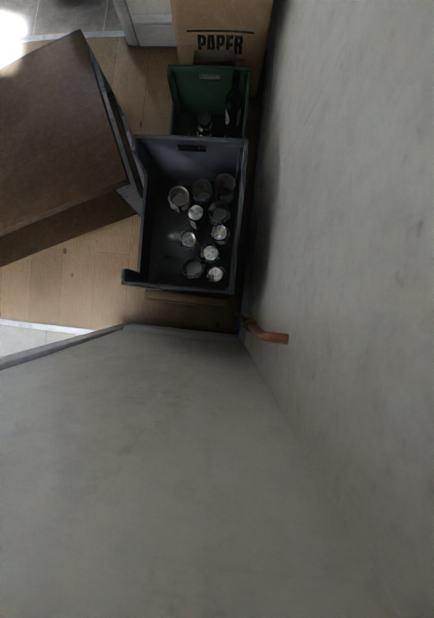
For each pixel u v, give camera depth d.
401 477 0.159
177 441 0.320
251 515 0.214
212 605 0.141
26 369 0.512
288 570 0.166
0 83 0.799
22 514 0.187
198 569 0.163
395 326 0.185
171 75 0.952
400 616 0.135
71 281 1.282
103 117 0.783
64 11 1.194
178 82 1.003
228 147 0.710
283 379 0.461
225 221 0.892
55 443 0.285
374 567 0.167
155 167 0.865
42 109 0.795
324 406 0.287
